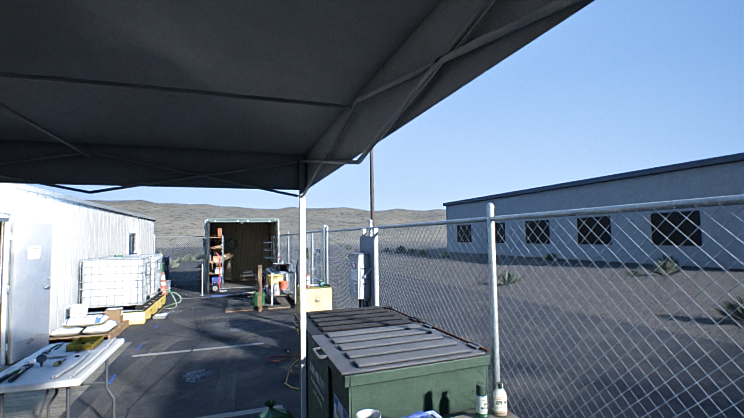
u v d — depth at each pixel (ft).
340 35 3.524
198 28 3.680
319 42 3.669
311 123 6.236
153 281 29.869
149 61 5.156
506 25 2.030
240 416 11.884
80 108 5.648
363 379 6.665
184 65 4.854
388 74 3.915
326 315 11.196
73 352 10.015
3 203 16.674
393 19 3.223
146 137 6.896
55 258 21.797
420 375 7.038
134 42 4.628
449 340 8.302
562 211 6.381
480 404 6.383
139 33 4.125
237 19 3.471
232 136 7.265
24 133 6.344
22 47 4.447
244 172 7.937
